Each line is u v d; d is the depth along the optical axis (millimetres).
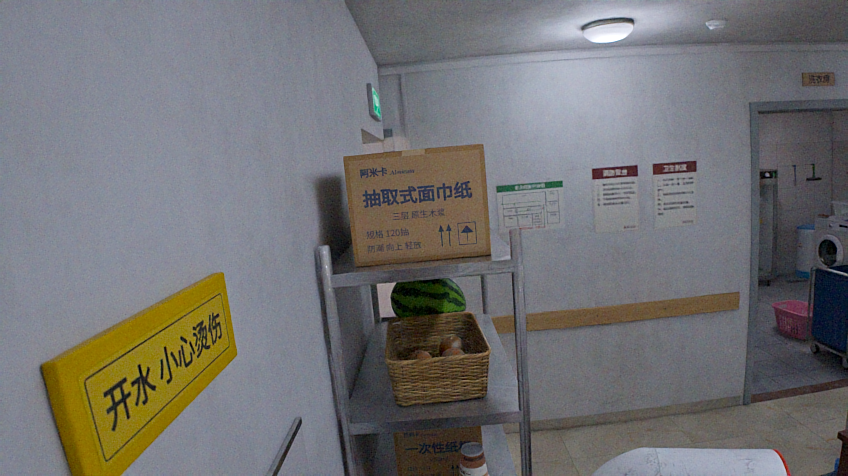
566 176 3053
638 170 3037
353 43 1935
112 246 363
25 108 277
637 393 3268
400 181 1040
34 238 281
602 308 3159
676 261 3121
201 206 525
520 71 2960
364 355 1556
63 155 313
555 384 3267
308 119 1067
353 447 1079
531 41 2655
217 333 504
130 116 398
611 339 3211
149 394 368
